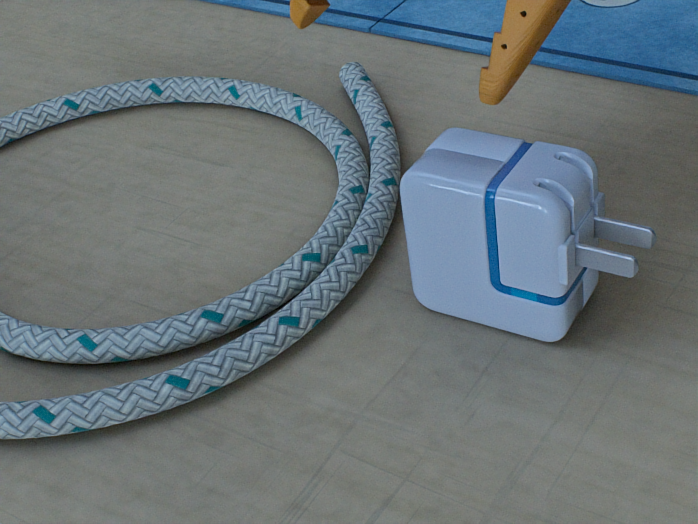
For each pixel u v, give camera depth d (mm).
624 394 293
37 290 365
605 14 453
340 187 371
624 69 417
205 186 399
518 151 302
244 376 319
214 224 380
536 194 284
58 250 381
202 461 296
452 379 306
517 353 311
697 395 289
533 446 284
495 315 313
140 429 308
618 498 267
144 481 293
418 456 286
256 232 373
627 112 399
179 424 307
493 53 302
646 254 336
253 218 380
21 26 530
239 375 314
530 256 294
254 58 471
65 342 327
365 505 276
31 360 338
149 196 399
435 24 467
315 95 439
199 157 415
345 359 319
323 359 320
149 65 480
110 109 450
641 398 291
